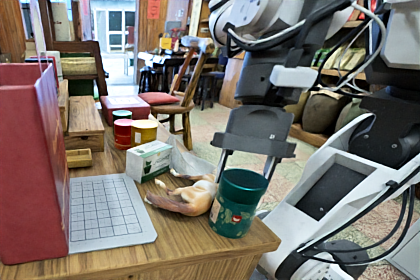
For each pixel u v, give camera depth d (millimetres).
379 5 392
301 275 517
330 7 228
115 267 346
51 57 627
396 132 466
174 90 2367
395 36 403
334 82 2557
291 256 525
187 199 418
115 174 571
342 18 291
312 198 577
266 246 391
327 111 2392
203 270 411
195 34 4758
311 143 2582
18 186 275
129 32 7102
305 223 531
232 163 2205
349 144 553
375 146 505
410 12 378
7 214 295
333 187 548
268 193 1780
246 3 324
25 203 290
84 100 955
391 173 454
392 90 466
